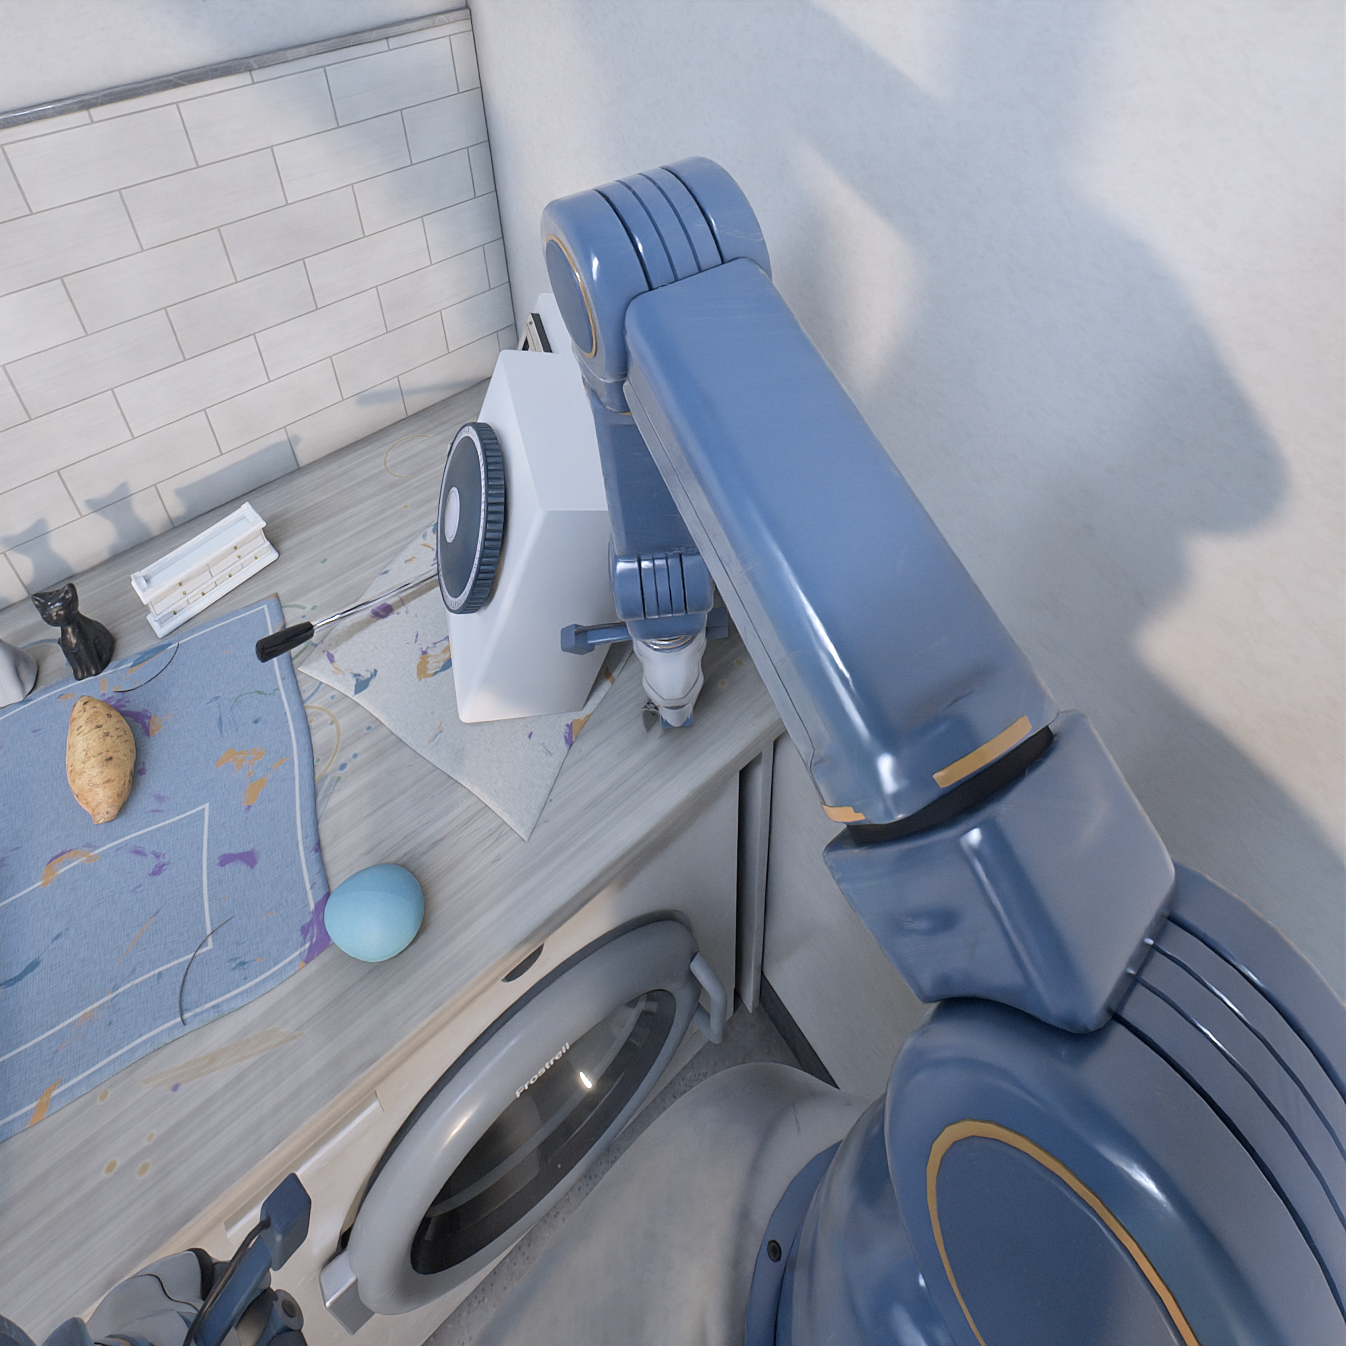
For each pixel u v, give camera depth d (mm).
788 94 611
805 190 628
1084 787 269
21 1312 528
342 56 958
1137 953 247
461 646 818
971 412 561
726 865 1044
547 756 798
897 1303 254
